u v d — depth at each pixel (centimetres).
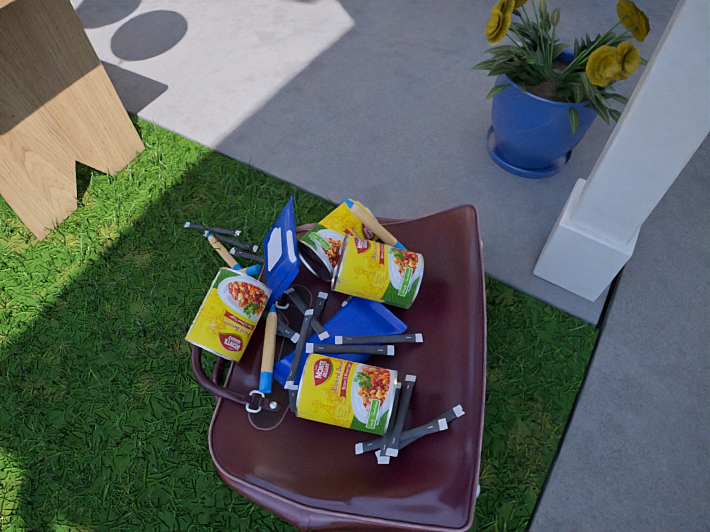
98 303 74.7
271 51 118.5
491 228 85.8
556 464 63.2
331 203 87.3
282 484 50.4
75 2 139.1
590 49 79.1
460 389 52.8
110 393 68.4
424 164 94.9
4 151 72.0
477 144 98.1
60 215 87.3
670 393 68.1
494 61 77.7
